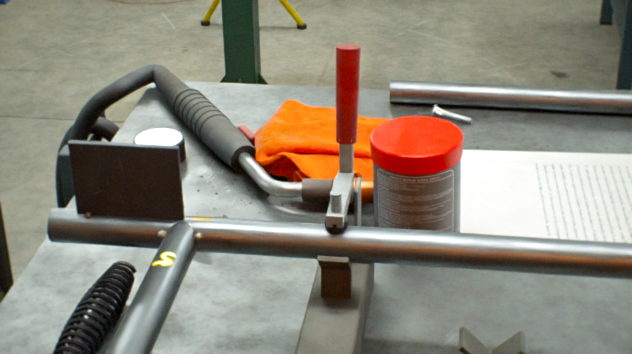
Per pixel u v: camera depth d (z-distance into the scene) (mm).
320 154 1067
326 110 1181
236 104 1221
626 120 1167
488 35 3871
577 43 3789
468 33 3891
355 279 840
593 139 1129
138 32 3961
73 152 797
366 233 790
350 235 790
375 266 929
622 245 768
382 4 4171
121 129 1171
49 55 3785
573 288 895
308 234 793
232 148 1067
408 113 1192
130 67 3678
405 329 851
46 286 912
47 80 3595
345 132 823
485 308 873
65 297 898
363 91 1245
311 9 4138
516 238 779
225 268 931
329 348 765
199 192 1047
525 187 1042
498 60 3671
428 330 849
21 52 3814
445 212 924
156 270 752
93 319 834
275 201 1029
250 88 1258
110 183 805
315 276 846
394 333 847
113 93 1231
